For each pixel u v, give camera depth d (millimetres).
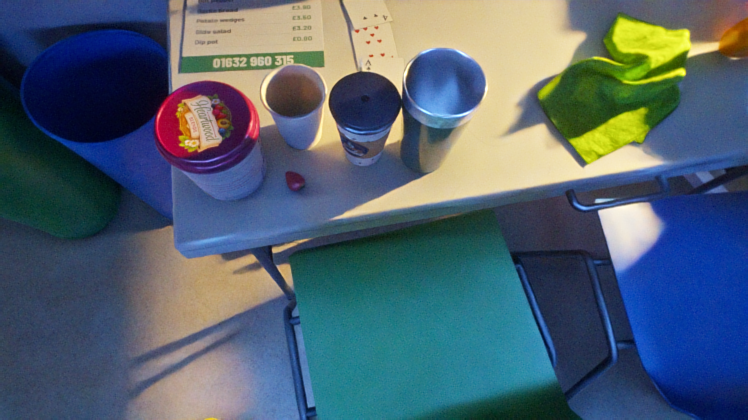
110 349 1180
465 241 838
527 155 589
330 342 762
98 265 1262
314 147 584
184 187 556
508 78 635
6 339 1186
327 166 574
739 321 807
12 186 975
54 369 1159
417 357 764
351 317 782
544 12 684
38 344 1181
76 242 1285
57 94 963
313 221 545
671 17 684
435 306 797
